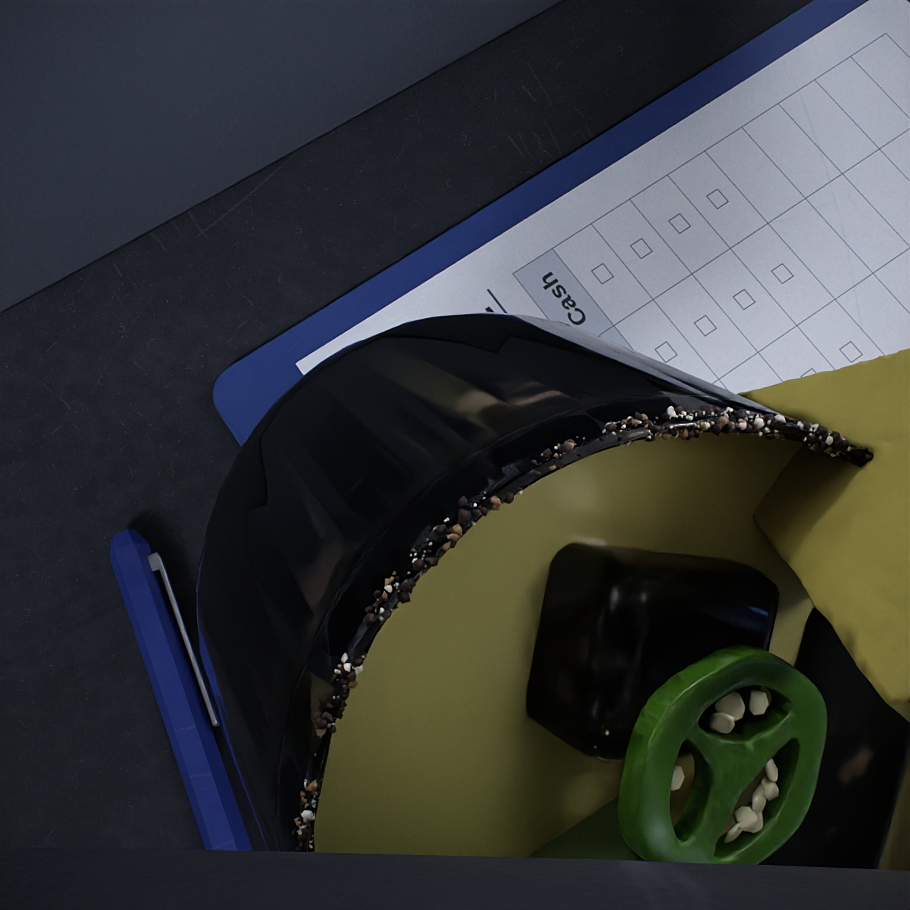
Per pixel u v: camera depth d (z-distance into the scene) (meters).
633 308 0.283
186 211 0.292
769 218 0.292
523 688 0.120
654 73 0.309
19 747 0.253
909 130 0.300
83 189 0.259
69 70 0.227
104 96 0.239
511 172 0.299
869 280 0.286
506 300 0.284
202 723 0.249
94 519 0.269
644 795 0.110
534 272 0.286
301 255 0.291
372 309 0.283
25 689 0.256
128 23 0.226
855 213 0.292
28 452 0.274
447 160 0.300
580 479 0.118
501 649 0.119
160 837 0.247
